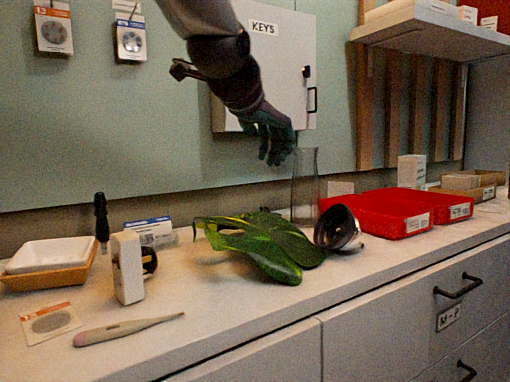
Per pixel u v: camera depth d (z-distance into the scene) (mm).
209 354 366
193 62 367
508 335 796
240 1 737
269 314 407
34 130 619
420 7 834
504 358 797
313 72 872
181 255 617
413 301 550
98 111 674
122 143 705
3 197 603
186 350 350
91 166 677
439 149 1345
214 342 368
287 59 822
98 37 661
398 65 1149
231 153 851
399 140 1233
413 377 574
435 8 906
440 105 1318
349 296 487
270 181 955
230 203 889
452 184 1001
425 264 593
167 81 744
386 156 1183
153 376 332
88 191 679
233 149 853
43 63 616
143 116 723
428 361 597
